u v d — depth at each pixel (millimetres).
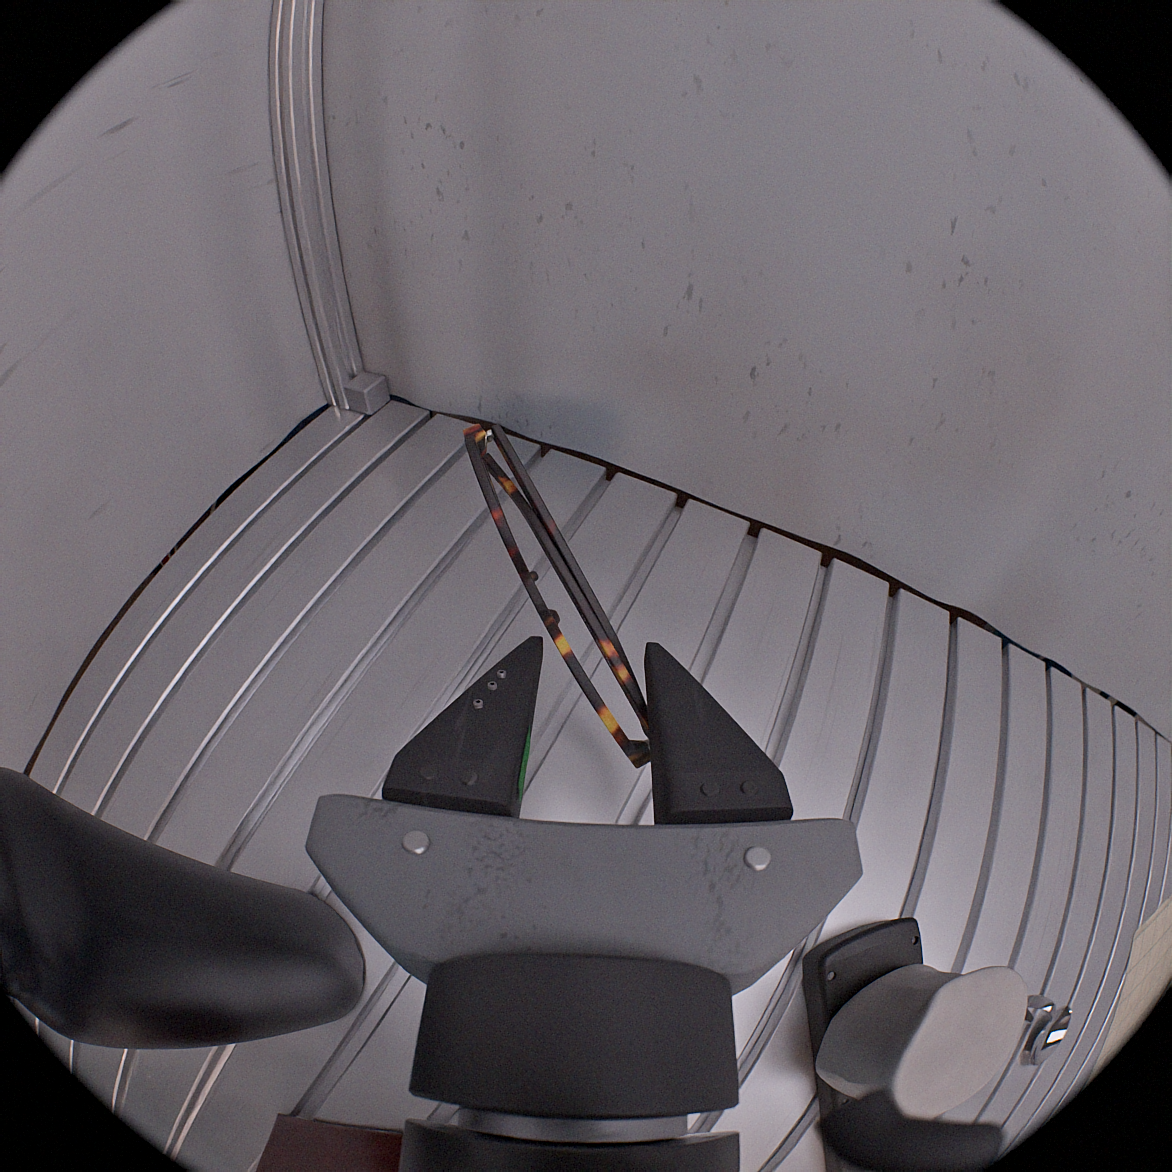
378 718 255
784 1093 133
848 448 276
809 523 331
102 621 266
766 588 314
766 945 75
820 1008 152
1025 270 141
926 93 100
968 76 75
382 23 146
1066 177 81
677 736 134
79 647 246
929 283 181
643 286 263
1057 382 166
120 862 68
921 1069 75
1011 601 277
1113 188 58
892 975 141
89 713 228
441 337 355
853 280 202
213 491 346
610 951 76
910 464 263
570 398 351
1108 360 135
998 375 191
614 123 189
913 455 258
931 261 172
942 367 211
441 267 307
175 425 285
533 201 243
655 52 145
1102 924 137
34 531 184
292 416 400
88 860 55
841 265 200
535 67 169
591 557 325
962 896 189
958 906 186
